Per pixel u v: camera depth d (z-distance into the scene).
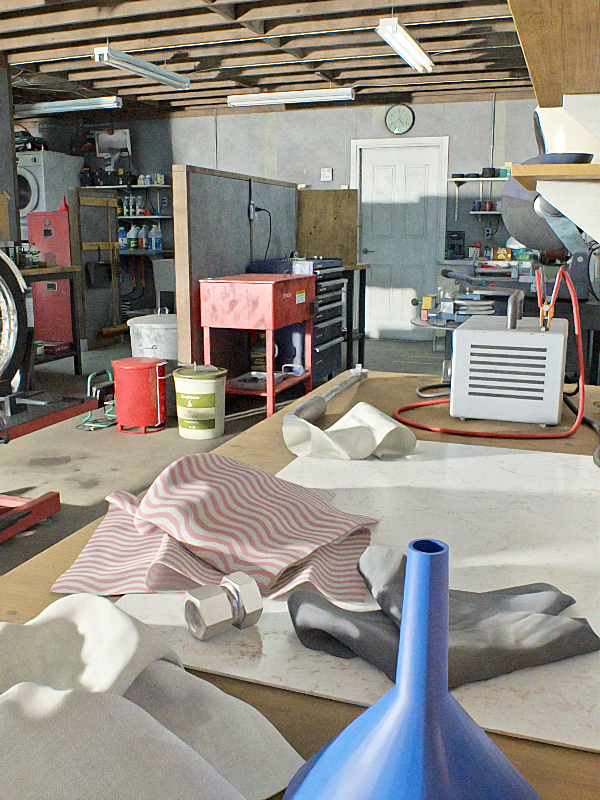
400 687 0.309
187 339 4.574
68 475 3.681
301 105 8.044
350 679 0.443
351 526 0.639
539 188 1.421
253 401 5.298
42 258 7.478
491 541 0.642
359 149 7.952
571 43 0.788
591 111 1.071
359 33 5.418
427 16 4.859
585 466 0.848
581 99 1.072
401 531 0.665
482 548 0.628
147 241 8.641
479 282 2.352
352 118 7.890
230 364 5.141
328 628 0.463
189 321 4.545
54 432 4.474
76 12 4.832
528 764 0.373
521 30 0.741
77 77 6.721
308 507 0.657
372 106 7.791
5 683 0.415
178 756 0.342
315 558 0.582
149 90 7.377
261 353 5.120
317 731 0.400
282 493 0.668
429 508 0.720
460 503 0.733
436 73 6.810
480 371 1.032
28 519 2.939
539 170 1.312
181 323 4.566
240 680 0.447
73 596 0.481
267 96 6.983
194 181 4.464
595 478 0.806
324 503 0.709
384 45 5.760
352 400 1.196
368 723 0.317
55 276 5.892
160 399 4.472
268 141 8.254
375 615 0.512
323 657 0.466
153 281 9.101
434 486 0.782
